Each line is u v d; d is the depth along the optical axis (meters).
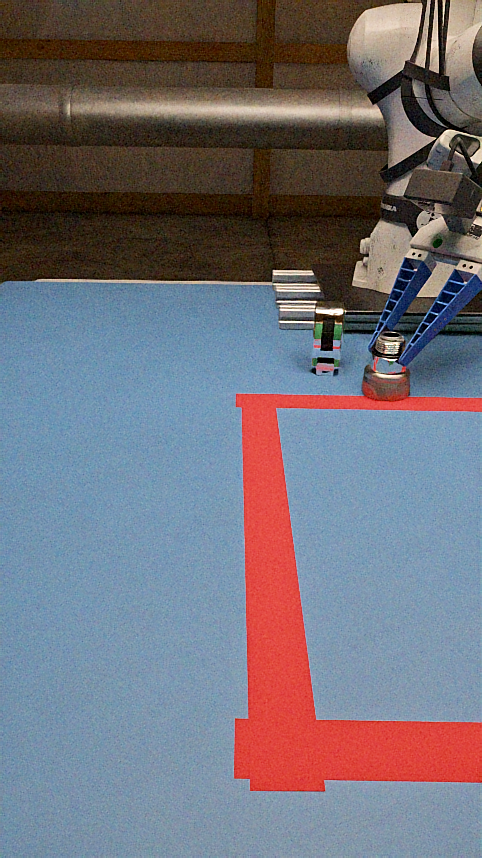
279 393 0.810
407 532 0.559
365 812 0.342
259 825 0.335
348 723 0.389
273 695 0.406
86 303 1.132
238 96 1.900
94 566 0.513
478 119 0.794
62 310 1.095
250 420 0.742
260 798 0.348
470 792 0.352
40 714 0.392
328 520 0.573
